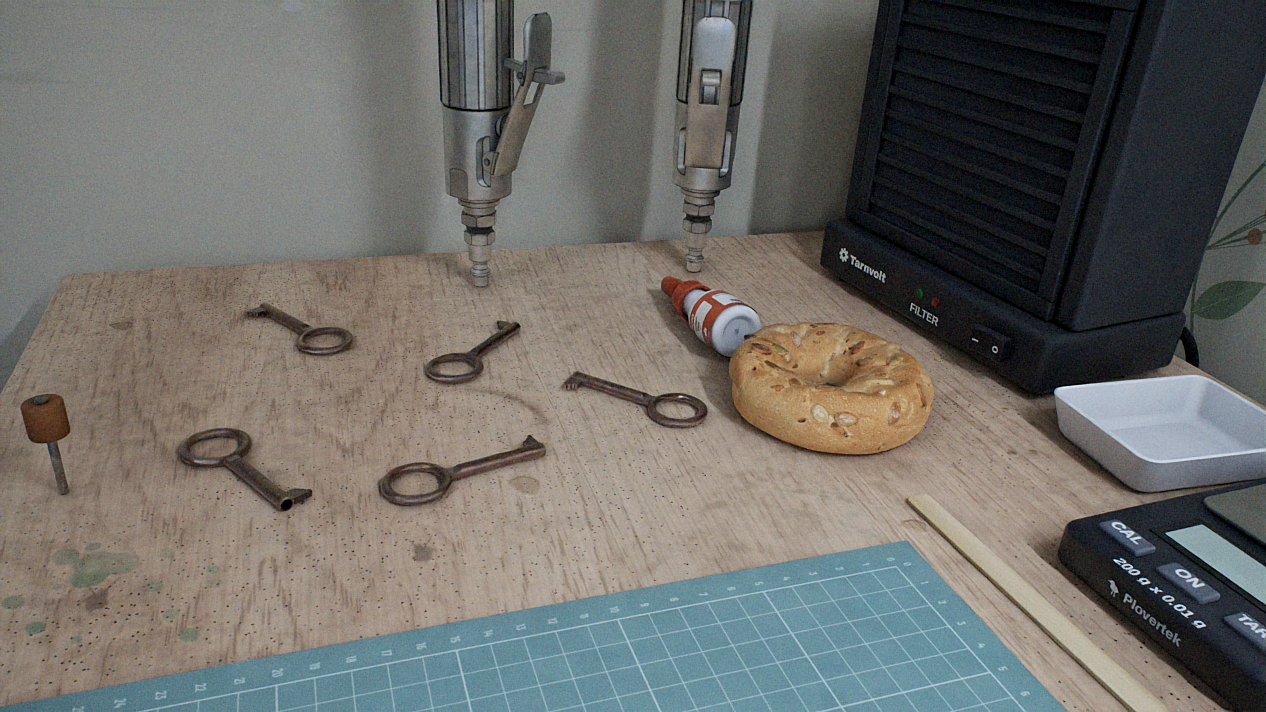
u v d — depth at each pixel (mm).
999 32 446
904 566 330
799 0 626
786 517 354
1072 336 431
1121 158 396
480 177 493
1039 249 438
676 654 288
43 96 527
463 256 572
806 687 279
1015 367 446
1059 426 414
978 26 457
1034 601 316
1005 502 370
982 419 427
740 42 499
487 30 459
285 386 423
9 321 574
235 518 338
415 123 590
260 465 368
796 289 551
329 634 290
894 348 424
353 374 436
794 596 313
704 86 506
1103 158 403
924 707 274
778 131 663
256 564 317
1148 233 421
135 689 266
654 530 343
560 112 613
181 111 550
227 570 314
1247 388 518
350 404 412
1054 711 275
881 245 524
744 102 646
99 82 532
